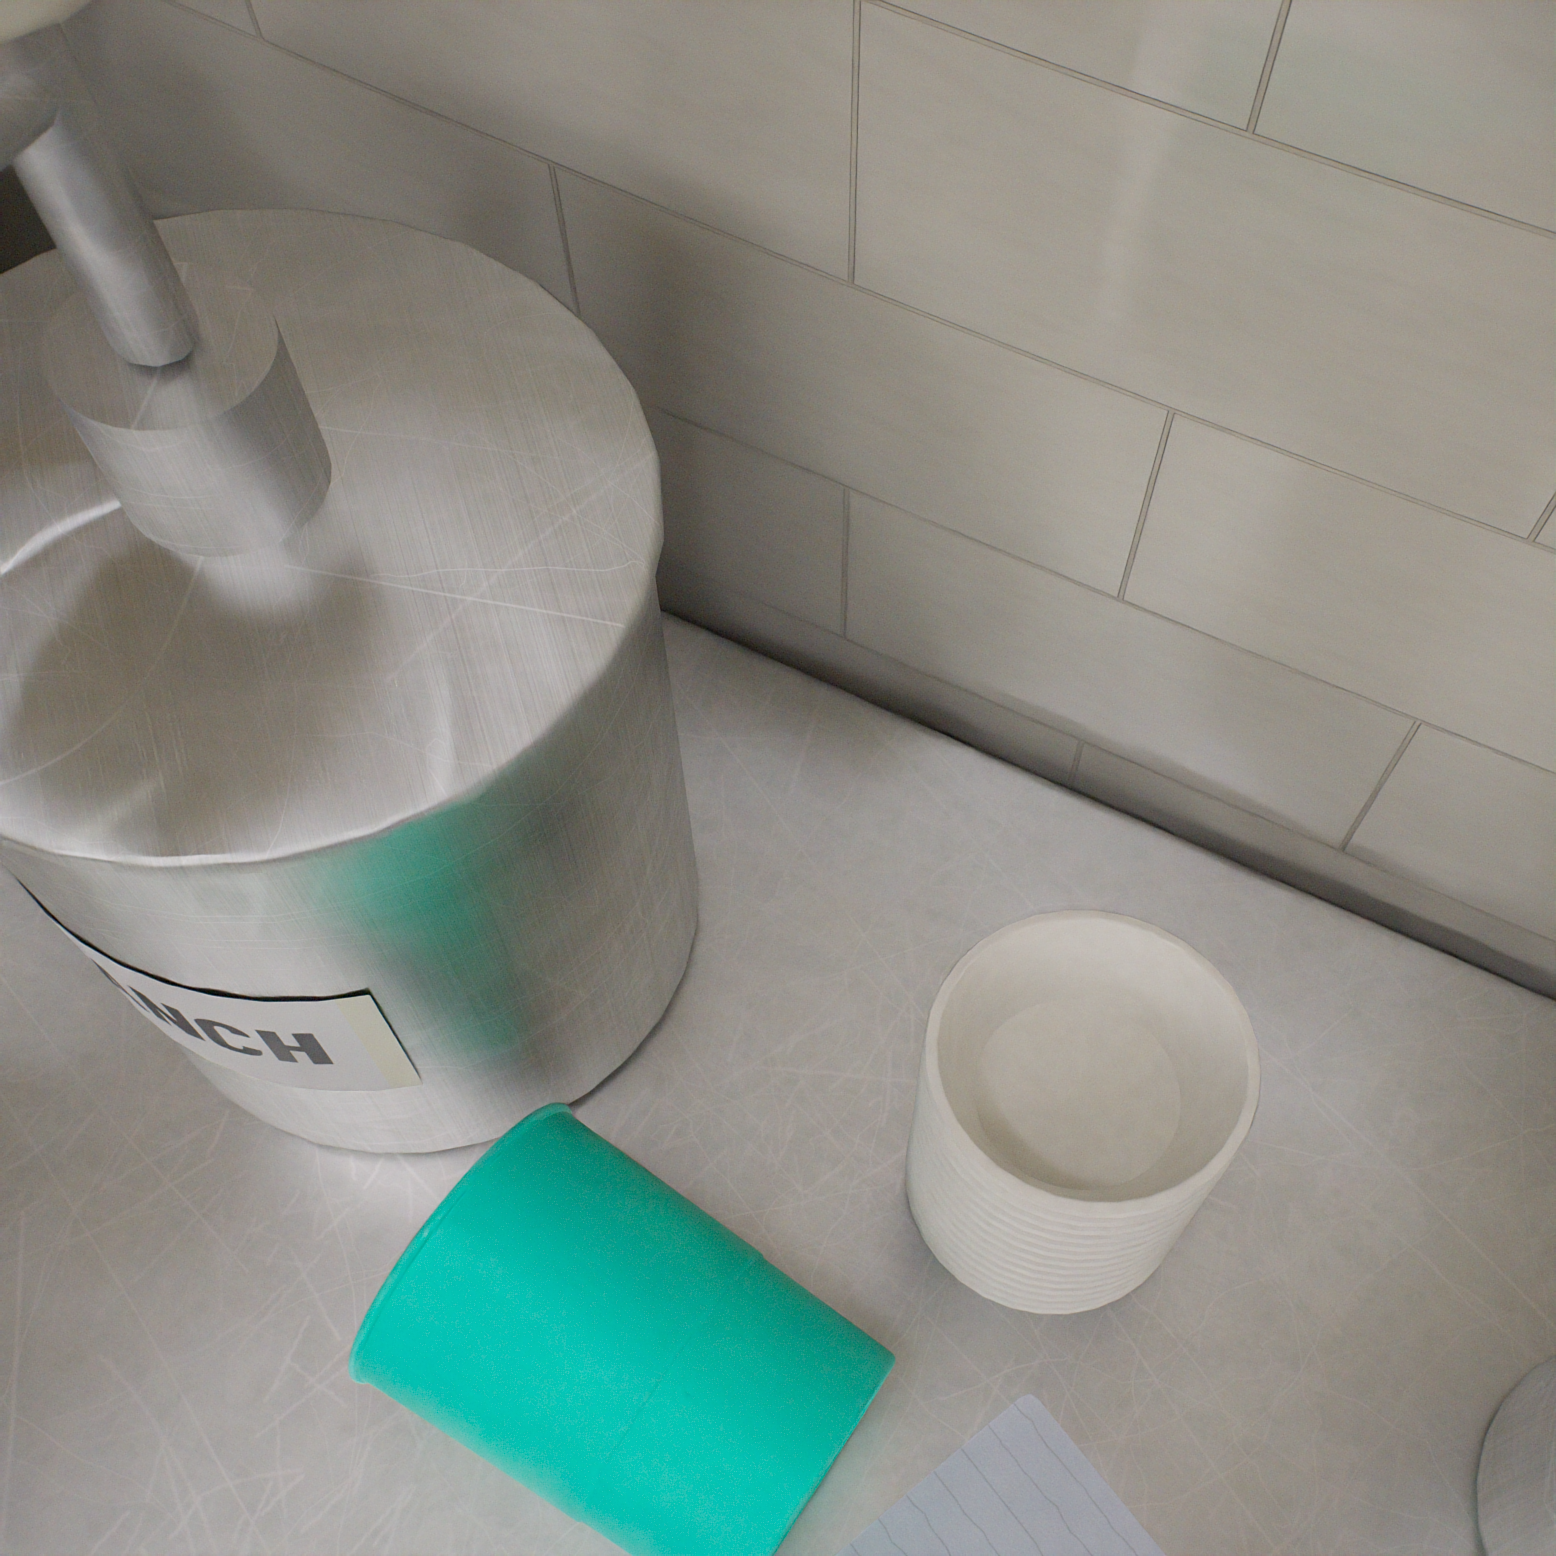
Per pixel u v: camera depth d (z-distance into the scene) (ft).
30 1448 1.517
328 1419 1.524
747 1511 1.301
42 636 1.098
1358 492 1.313
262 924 1.157
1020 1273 1.385
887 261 1.345
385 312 1.219
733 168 1.344
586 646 1.114
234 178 1.673
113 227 0.932
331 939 1.191
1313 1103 1.648
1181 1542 1.483
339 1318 1.560
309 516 1.121
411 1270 1.346
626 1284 1.346
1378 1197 1.610
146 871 1.055
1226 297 1.221
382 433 1.160
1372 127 1.069
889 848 1.762
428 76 1.428
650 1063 1.661
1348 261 1.152
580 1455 1.326
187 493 1.054
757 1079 1.655
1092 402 1.365
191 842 1.052
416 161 1.521
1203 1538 1.485
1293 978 1.702
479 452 1.164
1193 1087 1.306
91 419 1.008
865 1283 1.572
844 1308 1.562
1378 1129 1.637
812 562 1.736
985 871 1.751
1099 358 1.323
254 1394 1.533
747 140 1.314
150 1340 1.553
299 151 1.590
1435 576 1.348
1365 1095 1.651
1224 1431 1.521
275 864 1.057
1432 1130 1.637
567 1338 1.328
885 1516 1.488
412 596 1.112
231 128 1.612
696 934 1.720
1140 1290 1.571
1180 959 1.288
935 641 1.748
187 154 1.678
